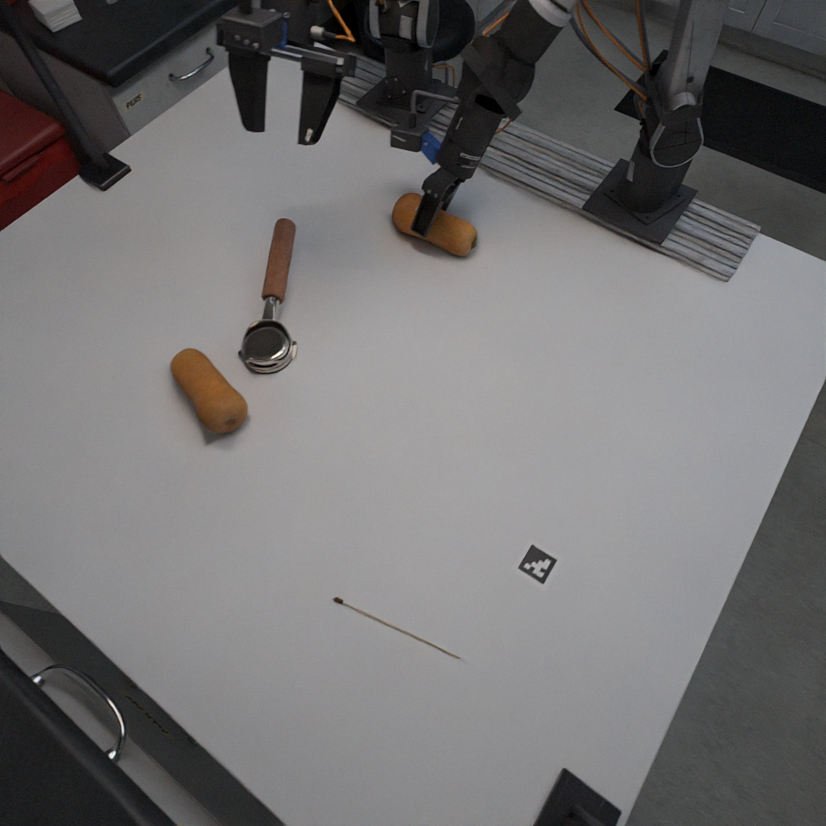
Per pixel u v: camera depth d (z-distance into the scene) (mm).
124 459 698
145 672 589
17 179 1414
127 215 887
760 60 2426
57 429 719
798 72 2385
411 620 608
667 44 2488
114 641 603
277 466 691
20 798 493
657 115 724
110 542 652
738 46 2458
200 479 685
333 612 613
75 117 835
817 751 1279
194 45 1379
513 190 898
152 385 746
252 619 611
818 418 1655
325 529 655
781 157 2138
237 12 519
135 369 758
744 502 661
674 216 832
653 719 562
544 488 673
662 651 590
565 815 518
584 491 670
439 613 611
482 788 538
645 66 719
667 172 768
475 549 641
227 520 661
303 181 915
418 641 598
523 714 566
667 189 800
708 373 741
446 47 1713
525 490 672
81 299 813
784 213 2023
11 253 855
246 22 507
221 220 879
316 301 804
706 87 2333
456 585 624
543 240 849
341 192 902
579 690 575
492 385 738
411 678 582
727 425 706
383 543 646
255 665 590
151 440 710
